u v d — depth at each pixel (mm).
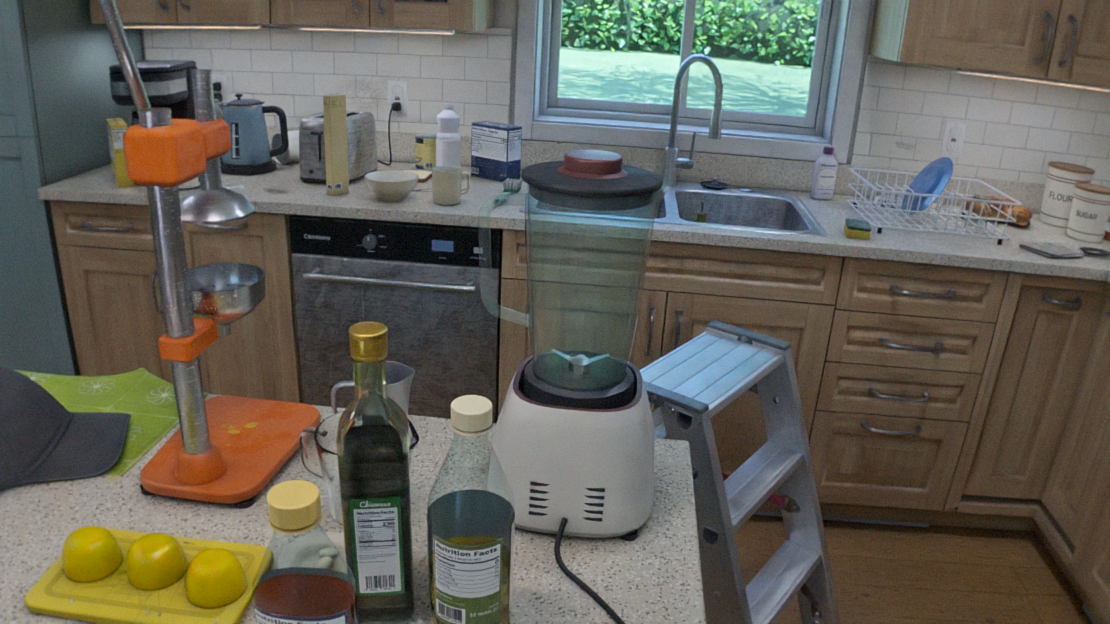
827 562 1850
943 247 2077
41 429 902
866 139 2547
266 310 2310
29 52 2114
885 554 2296
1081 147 2476
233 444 965
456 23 2235
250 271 965
